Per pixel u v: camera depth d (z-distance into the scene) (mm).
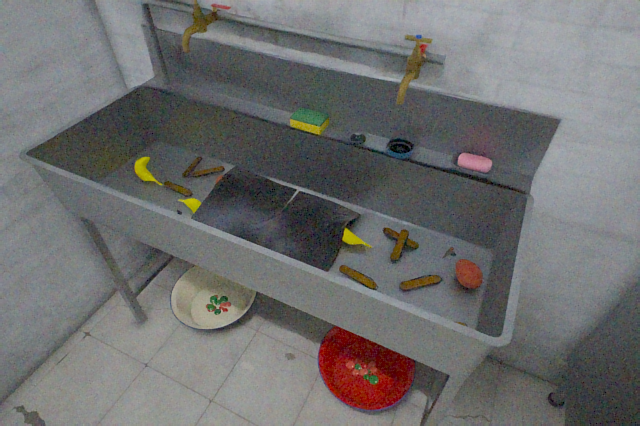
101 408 1437
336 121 1166
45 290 1458
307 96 1155
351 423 1403
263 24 1033
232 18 1061
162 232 1010
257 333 1638
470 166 998
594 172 950
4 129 1173
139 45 1331
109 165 1304
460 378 849
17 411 1433
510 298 760
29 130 1234
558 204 1039
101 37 1348
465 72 930
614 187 952
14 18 1112
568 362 1342
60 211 1410
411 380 1405
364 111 1103
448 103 986
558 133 928
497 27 846
